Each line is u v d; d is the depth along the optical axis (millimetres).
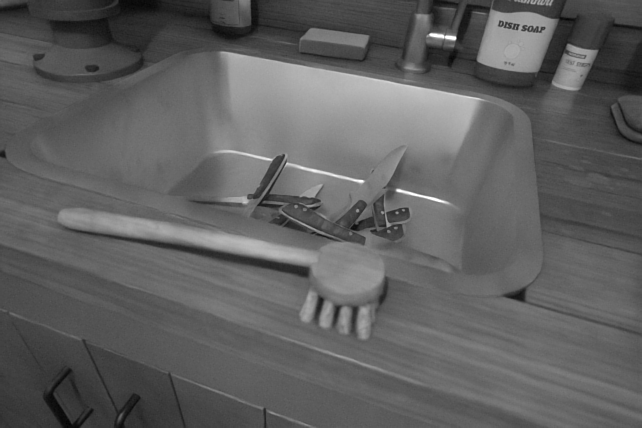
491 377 243
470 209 606
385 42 709
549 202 383
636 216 374
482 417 236
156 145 588
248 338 267
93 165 491
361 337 256
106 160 508
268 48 666
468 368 246
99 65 531
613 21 554
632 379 247
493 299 289
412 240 579
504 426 234
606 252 334
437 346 257
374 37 710
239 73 648
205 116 678
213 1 683
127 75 550
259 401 380
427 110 586
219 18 695
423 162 628
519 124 502
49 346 468
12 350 515
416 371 243
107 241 310
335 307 268
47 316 423
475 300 287
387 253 486
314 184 668
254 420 406
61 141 445
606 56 619
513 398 233
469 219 598
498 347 259
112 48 550
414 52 610
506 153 487
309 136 666
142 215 335
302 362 263
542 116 529
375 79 587
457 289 291
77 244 305
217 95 671
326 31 679
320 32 673
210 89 662
